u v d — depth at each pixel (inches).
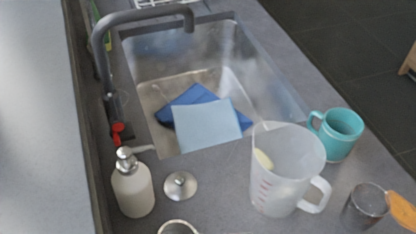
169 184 27.08
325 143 27.85
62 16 27.54
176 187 26.88
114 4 45.34
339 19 111.21
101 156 29.04
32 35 25.73
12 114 20.37
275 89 39.15
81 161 18.26
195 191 26.85
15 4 28.65
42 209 16.37
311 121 32.27
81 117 27.10
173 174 27.73
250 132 42.51
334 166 28.94
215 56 49.27
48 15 27.60
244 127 42.75
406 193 27.35
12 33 25.86
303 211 26.12
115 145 27.09
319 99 34.27
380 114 83.27
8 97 21.31
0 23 26.73
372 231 25.16
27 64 23.47
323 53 98.86
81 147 18.89
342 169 28.76
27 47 24.73
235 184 27.56
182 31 44.63
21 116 20.28
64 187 17.19
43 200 16.68
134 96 33.92
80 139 19.26
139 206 24.04
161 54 45.91
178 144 39.78
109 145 29.84
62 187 17.19
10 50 24.47
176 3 23.53
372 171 28.69
